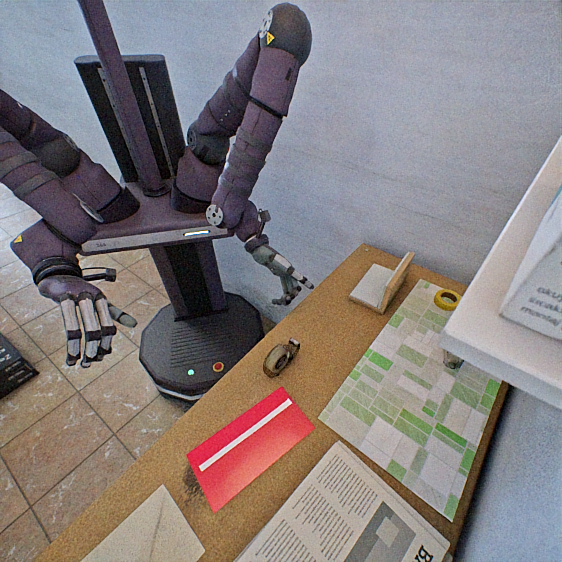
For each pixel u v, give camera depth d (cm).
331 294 86.7
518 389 65.6
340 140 91.3
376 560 45.7
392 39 70.6
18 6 161.3
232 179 66.5
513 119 65.5
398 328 78.0
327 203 107.3
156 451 59.0
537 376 16.8
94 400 158.2
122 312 48.2
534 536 35.6
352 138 88.7
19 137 71.2
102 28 73.9
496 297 20.5
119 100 83.4
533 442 47.0
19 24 170.8
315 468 53.5
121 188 94.0
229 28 94.1
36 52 176.6
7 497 131.2
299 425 61.7
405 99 75.3
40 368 171.4
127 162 104.3
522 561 35.3
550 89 60.2
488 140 69.8
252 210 77.6
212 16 95.6
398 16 67.9
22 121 69.4
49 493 131.5
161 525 51.4
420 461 57.3
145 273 223.5
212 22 96.7
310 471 56.3
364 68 77.1
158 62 88.7
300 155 103.1
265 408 63.9
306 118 94.2
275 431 60.9
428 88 71.3
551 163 33.5
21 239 53.9
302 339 76.2
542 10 55.9
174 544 49.7
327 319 80.5
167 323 159.4
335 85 83.6
